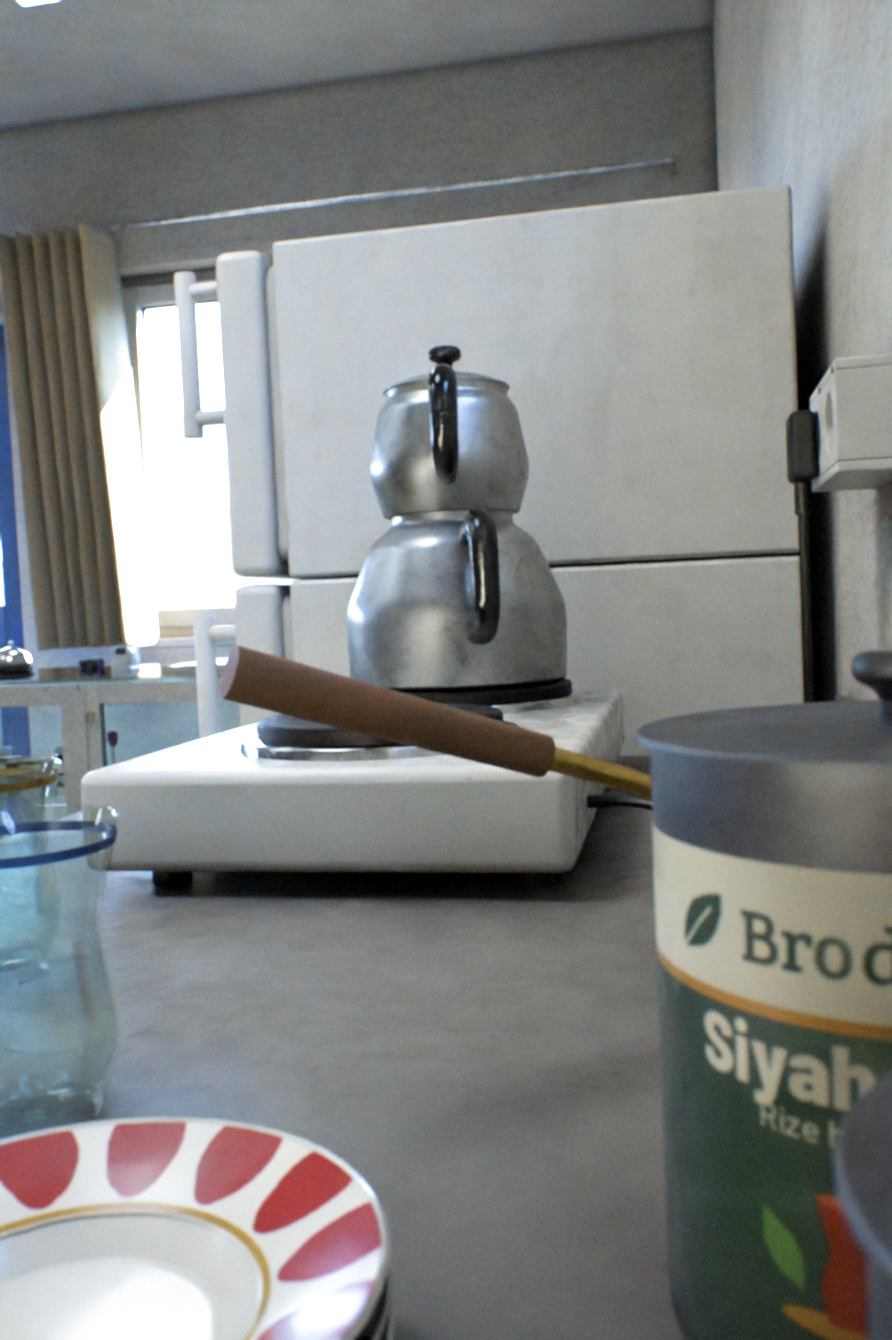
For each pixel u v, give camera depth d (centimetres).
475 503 84.6
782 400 105.3
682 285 106.5
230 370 115.8
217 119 362.6
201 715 122.5
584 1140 30.2
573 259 108.3
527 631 83.3
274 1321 18.9
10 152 377.5
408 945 48.4
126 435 363.1
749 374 105.7
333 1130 31.5
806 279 121.2
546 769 35.9
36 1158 24.1
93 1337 19.9
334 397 113.8
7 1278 21.7
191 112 364.1
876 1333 10.7
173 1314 20.4
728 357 106.0
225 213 352.7
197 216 354.6
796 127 125.8
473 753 34.9
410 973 44.7
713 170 333.4
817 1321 18.7
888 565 78.7
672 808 20.9
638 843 66.6
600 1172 28.5
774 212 104.5
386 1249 19.6
